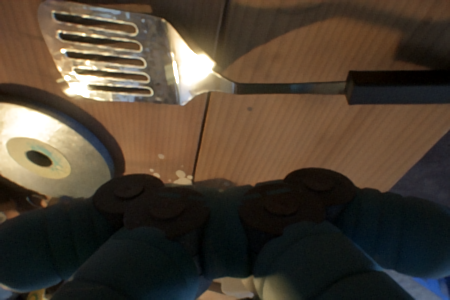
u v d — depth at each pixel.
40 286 0.069
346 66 0.271
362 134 0.322
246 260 0.066
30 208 0.555
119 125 0.368
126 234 0.063
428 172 1.680
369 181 0.371
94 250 0.070
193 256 0.066
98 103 0.347
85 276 0.055
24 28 0.293
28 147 0.401
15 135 0.388
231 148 0.367
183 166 0.404
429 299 2.788
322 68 0.276
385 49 0.255
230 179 0.409
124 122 0.363
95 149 0.383
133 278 0.053
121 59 0.301
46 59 0.315
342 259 0.054
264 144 0.354
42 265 0.066
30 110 0.351
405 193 1.827
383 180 0.366
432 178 1.707
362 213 0.070
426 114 0.293
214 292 0.658
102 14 0.262
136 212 0.069
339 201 0.071
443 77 0.245
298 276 0.054
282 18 0.250
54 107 0.363
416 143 0.320
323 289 0.051
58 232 0.068
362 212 0.070
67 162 0.411
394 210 0.068
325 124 0.320
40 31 0.293
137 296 0.052
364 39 0.252
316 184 0.076
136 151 0.397
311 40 0.259
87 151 0.389
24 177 0.455
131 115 0.353
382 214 0.069
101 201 0.074
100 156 0.392
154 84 0.303
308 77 0.284
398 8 0.232
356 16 0.240
